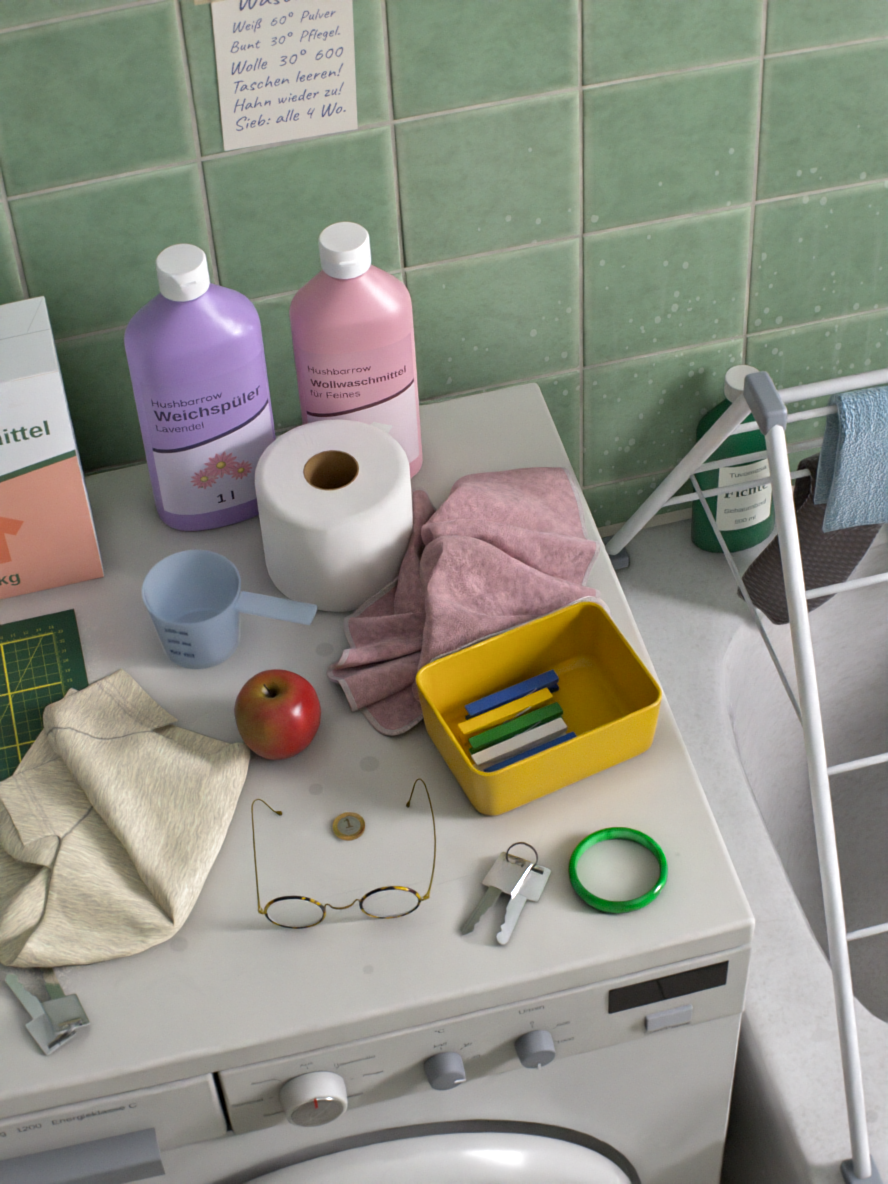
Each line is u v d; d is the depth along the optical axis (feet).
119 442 6.339
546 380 6.577
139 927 5.041
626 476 6.964
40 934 5.028
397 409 5.762
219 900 5.141
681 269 6.381
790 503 5.066
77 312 5.960
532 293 6.312
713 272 6.420
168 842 5.191
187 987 4.991
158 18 5.348
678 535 7.097
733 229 6.316
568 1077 5.385
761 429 5.025
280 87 5.585
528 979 4.979
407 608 5.606
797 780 7.579
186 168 5.703
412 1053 5.091
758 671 7.057
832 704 7.477
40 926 5.064
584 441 6.807
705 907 5.070
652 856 5.168
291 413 6.424
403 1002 4.945
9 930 5.067
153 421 5.593
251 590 5.753
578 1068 5.364
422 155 5.859
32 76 5.378
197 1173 5.300
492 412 6.134
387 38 5.567
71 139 5.545
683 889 5.105
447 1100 5.322
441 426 6.107
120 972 5.023
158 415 5.570
